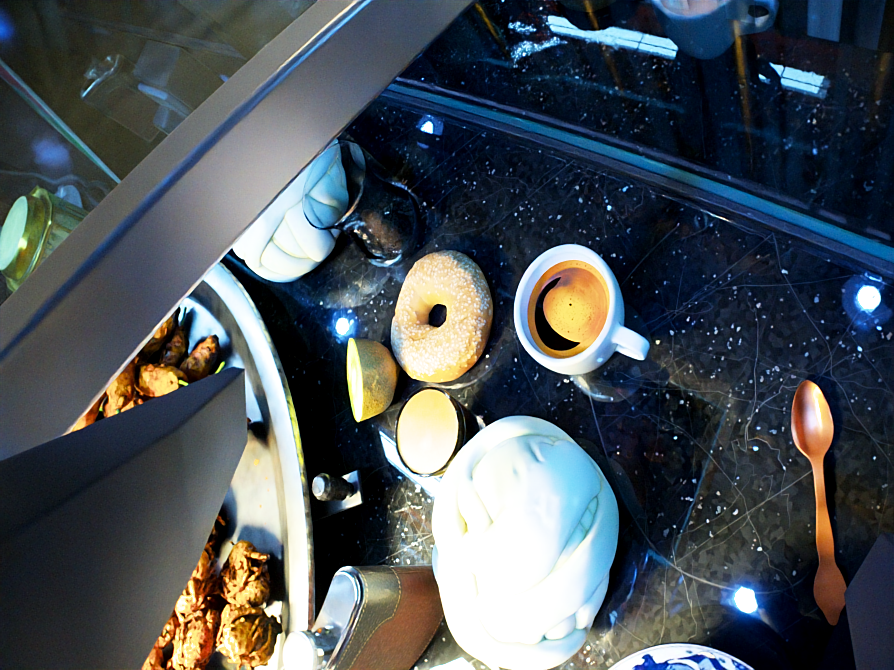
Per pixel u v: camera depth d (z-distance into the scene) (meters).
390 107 0.550
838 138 0.341
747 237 0.359
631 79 0.426
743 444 0.336
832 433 0.306
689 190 0.379
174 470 0.059
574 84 0.450
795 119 0.357
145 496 0.055
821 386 0.320
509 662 0.317
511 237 0.450
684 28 0.411
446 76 0.522
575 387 0.399
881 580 0.064
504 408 0.423
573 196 0.430
